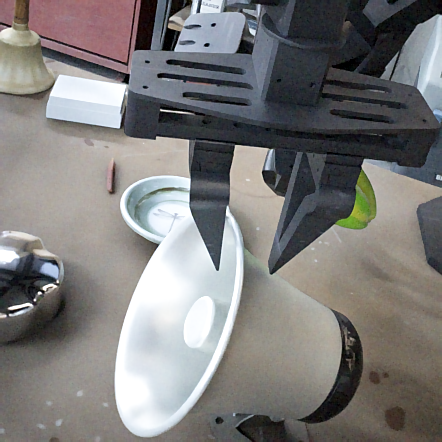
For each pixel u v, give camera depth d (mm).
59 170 631
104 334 473
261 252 589
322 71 303
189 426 424
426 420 467
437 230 660
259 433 430
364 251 621
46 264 479
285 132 317
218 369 326
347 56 432
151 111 299
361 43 442
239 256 338
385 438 447
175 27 2183
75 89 719
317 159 336
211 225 341
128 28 2293
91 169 644
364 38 422
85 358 452
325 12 288
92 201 601
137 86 297
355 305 554
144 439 409
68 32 2367
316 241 619
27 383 426
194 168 317
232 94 308
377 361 505
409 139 321
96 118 710
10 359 439
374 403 470
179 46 467
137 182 600
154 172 662
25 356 443
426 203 699
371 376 491
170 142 717
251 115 295
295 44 286
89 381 437
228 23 472
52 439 397
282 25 289
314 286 564
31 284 459
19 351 446
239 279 329
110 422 414
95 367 447
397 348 522
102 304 497
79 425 408
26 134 672
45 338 459
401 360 511
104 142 690
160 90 298
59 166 637
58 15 2349
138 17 2268
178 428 421
